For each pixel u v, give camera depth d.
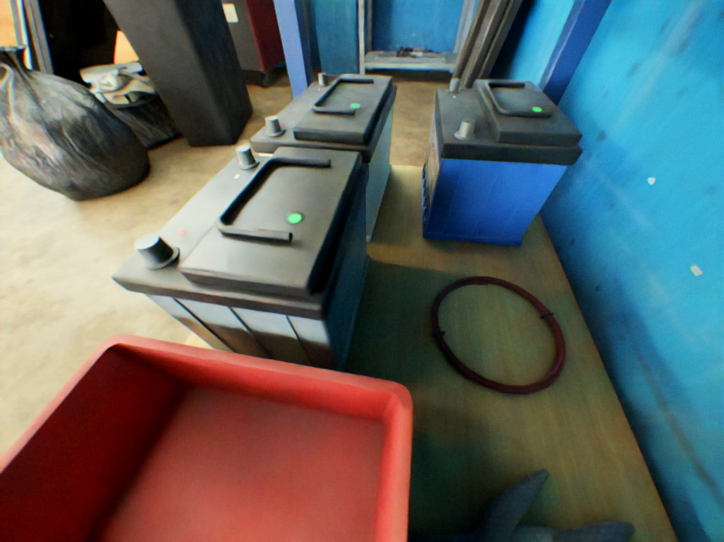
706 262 0.239
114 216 0.877
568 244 0.435
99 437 0.221
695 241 0.250
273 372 0.208
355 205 0.248
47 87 0.779
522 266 0.414
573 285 0.410
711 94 0.252
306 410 0.280
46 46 0.897
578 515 0.227
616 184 0.352
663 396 0.260
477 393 0.293
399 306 0.369
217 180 0.278
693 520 0.224
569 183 0.453
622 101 0.359
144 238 0.192
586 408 0.281
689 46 0.278
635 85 0.341
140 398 0.253
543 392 0.293
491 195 0.377
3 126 0.756
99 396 0.218
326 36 1.797
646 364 0.281
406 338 0.337
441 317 0.357
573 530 0.210
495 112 0.350
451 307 0.367
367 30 1.896
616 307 0.327
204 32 0.985
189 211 0.243
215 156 1.148
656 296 0.280
